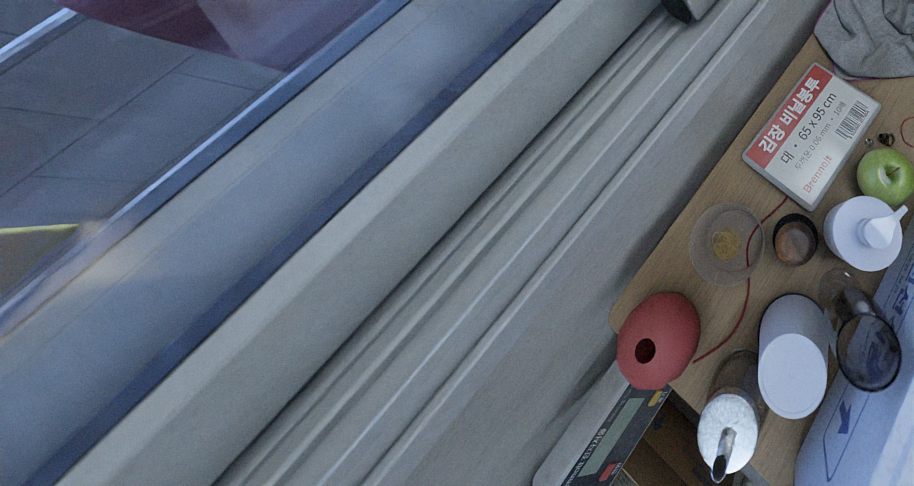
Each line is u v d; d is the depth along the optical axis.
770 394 0.330
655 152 0.362
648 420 0.612
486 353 0.291
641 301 0.479
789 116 0.539
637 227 0.461
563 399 0.589
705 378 0.443
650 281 0.488
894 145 0.545
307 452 0.240
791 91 0.558
